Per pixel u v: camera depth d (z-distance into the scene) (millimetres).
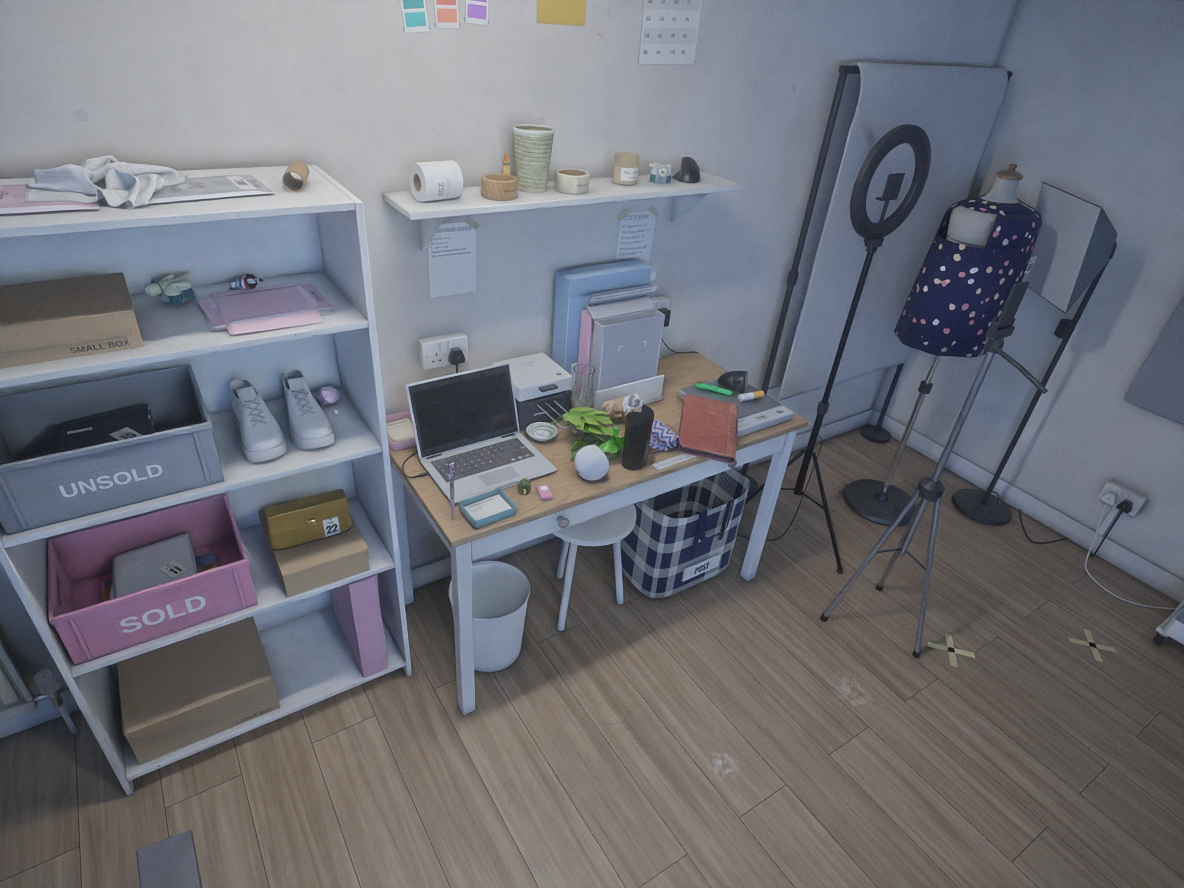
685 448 2078
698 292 2591
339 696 2143
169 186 1349
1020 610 2683
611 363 2165
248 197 1364
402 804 1878
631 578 2618
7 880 1656
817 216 2648
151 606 1619
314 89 1576
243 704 1933
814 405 3447
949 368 3370
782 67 2272
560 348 2245
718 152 2306
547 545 2797
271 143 1584
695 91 2136
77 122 1381
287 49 1510
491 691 2199
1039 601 2734
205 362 1729
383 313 1944
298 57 1528
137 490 1464
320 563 1815
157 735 1825
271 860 1736
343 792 1893
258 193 1374
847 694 2291
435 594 2529
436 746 2027
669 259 2428
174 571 1726
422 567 2511
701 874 1783
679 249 2430
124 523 1783
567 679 2259
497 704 2161
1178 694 2393
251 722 1972
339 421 1807
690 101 2144
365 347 1614
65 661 1560
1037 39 2724
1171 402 2628
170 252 1566
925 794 2014
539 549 2773
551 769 1994
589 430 1983
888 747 2135
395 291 1931
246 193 1362
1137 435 2774
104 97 1384
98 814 1798
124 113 1414
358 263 1484
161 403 1683
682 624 2495
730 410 2191
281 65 1519
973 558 2925
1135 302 2669
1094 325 2805
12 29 1266
